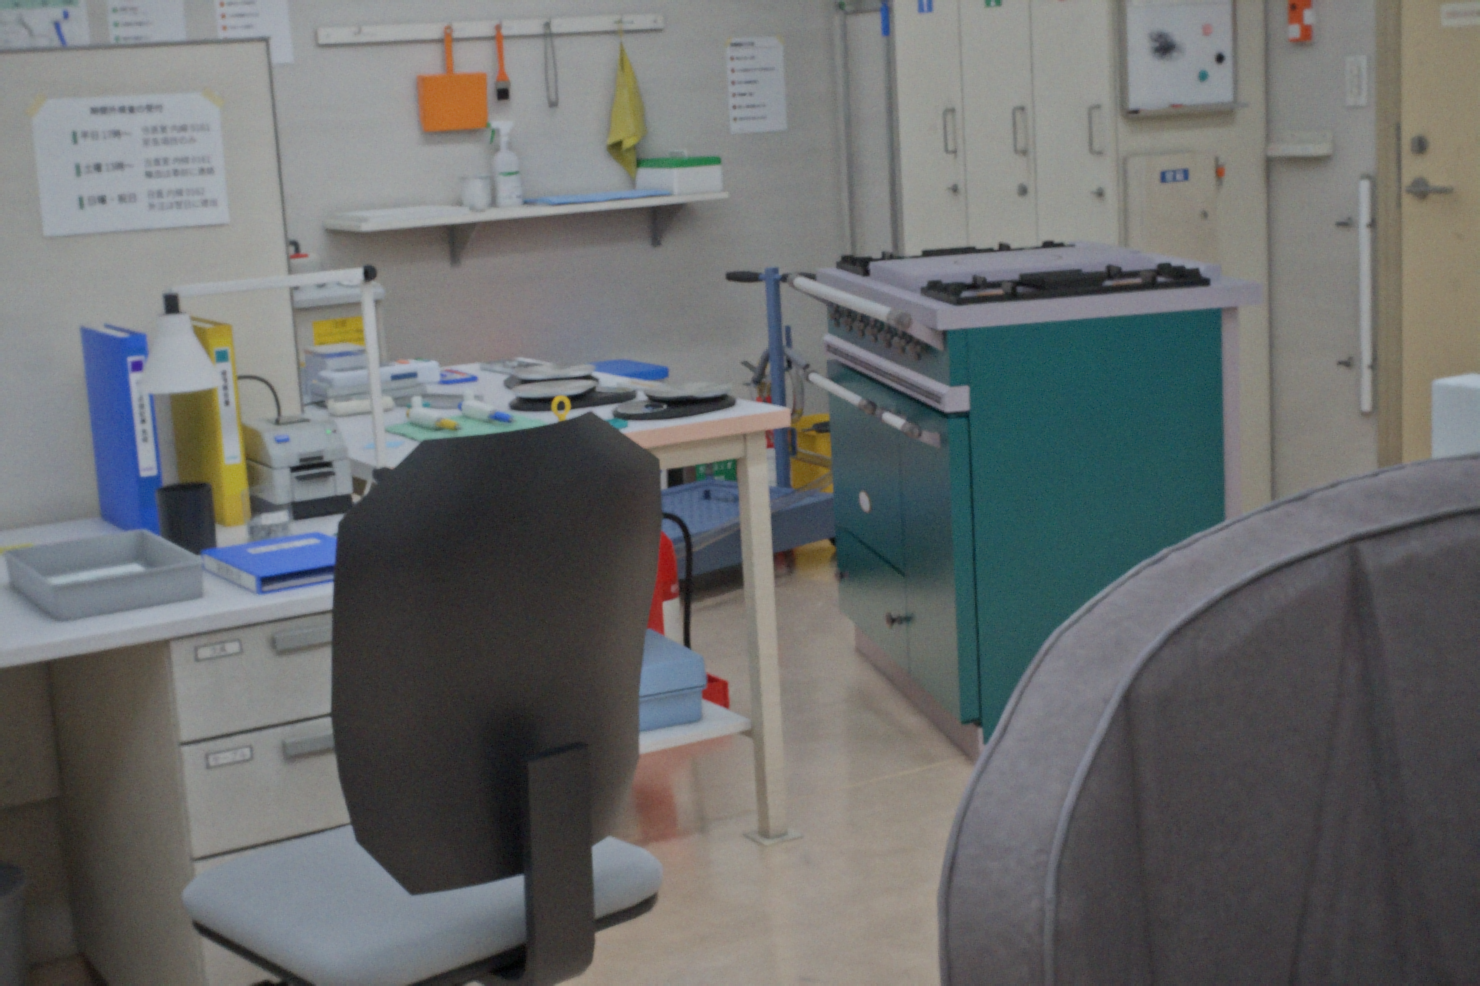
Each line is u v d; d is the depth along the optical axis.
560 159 6.853
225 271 3.654
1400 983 1.821
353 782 2.380
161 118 3.569
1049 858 1.567
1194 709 1.746
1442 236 5.192
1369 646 1.827
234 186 3.644
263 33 6.337
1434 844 1.812
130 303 3.583
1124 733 1.671
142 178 3.566
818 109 7.294
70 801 3.494
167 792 2.965
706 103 7.083
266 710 2.936
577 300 6.944
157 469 3.359
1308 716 1.804
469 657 2.373
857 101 7.220
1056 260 4.653
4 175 3.459
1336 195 5.476
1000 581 4.319
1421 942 1.820
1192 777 1.744
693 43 7.032
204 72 3.595
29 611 2.929
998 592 4.322
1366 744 1.824
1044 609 4.346
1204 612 1.776
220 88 3.611
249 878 2.659
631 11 6.909
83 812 3.424
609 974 3.473
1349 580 1.824
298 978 2.478
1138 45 5.383
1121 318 4.276
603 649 2.508
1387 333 5.381
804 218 7.321
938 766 4.400
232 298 3.666
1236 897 1.773
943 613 4.402
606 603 2.479
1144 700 1.696
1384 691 1.820
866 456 4.909
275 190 3.679
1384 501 1.862
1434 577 1.819
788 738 4.641
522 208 6.552
